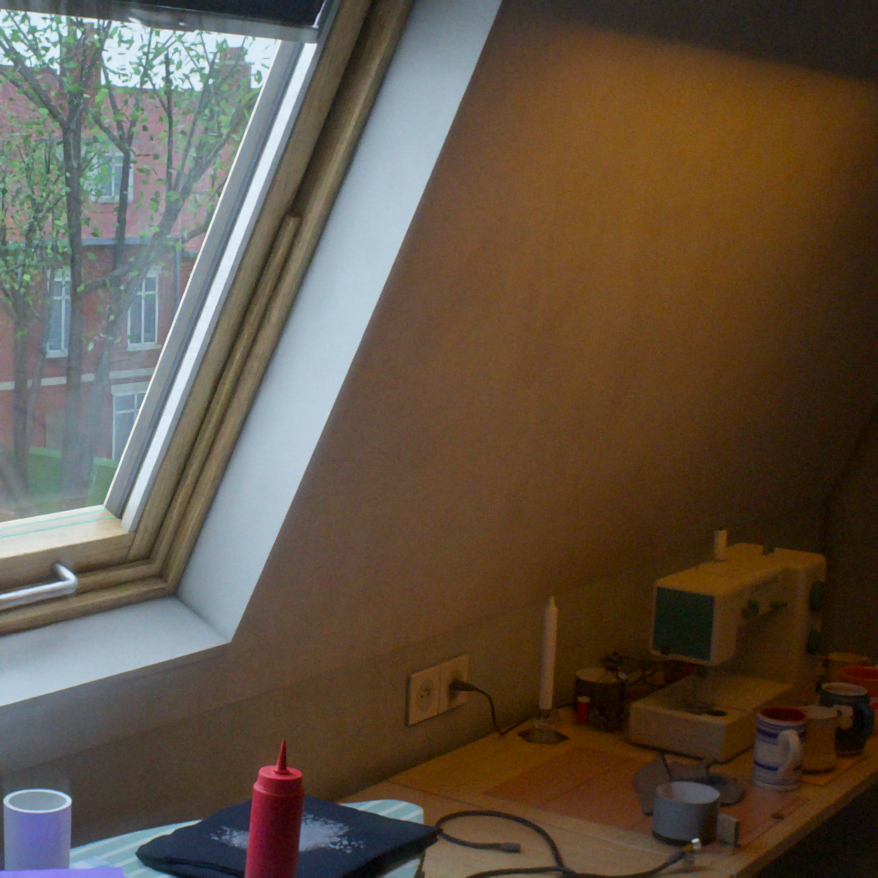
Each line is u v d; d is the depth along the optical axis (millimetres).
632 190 2463
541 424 2654
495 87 2068
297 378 2215
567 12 2095
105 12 1779
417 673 2753
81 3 1749
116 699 2199
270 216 2148
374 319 2141
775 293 3087
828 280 3261
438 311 2250
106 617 2271
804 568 2920
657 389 2915
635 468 3033
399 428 2341
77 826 2212
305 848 1962
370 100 2103
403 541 2530
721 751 2731
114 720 2224
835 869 2991
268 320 2217
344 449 2266
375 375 2222
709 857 2344
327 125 2134
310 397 2203
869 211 3234
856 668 2931
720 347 3026
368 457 2323
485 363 2418
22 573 2179
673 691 2903
